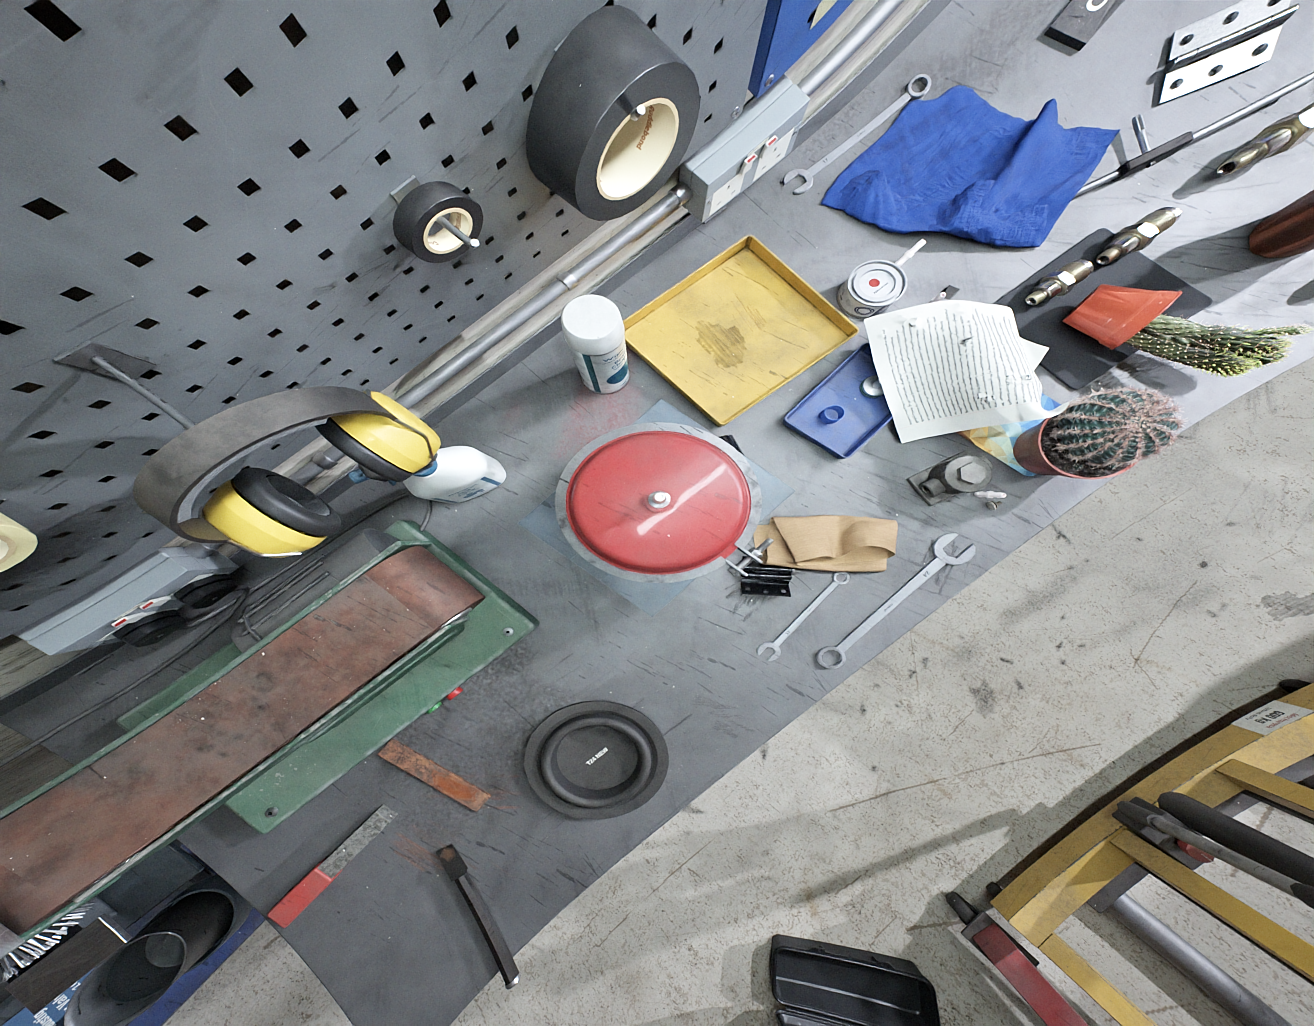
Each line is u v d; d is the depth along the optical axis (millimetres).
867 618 909
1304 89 943
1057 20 940
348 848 873
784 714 906
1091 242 932
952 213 915
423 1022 890
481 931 878
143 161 355
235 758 672
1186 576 1814
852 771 1788
